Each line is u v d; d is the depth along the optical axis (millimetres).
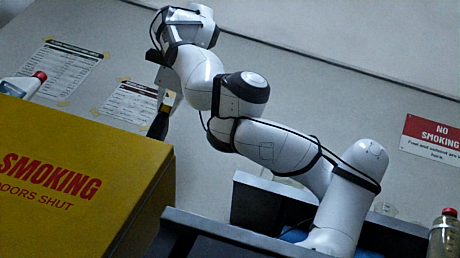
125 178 1314
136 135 1401
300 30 3243
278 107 2244
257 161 1478
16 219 1196
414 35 3123
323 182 1524
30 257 1148
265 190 1725
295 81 2361
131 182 1310
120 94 2129
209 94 1537
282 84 2334
